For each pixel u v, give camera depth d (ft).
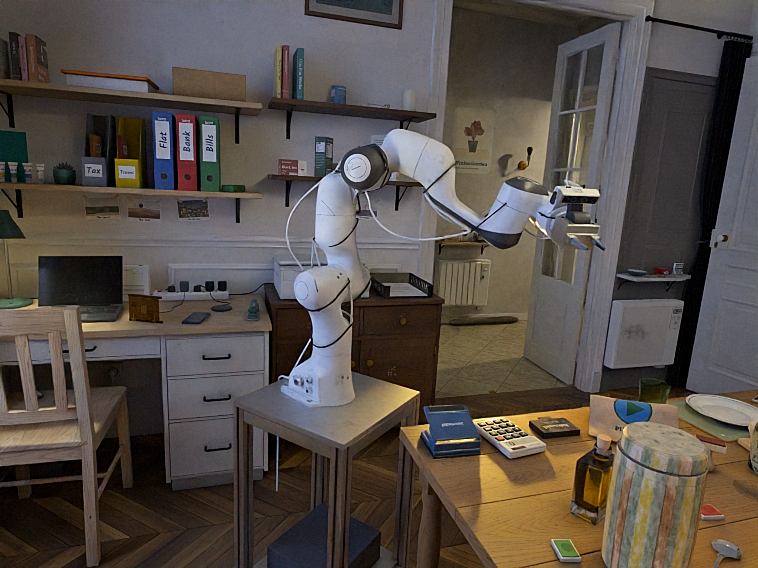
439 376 11.628
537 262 12.634
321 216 4.240
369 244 8.913
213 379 6.684
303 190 8.400
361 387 4.938
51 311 4.886
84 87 6.371
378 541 5.141
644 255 10.875
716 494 3.319
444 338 14.566
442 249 15.643
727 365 10.761
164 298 7.639
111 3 7.060
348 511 4.063
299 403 4.515
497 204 3.991
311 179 7.630
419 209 9.097
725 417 4.424
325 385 4.465
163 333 6.306
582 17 15.061
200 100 6.802
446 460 3.563
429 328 8.003
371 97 8.424
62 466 7.299
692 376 11.458
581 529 2.903
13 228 6.102
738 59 10.344
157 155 6.786
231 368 6.727
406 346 7.945
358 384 5.008
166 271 8.009
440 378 11.510
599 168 10.515
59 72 7.042
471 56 14.647
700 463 2.305
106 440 8.142
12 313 4.775
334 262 4.503
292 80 7.992
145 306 6.465
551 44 15.334
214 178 7.065
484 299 16.042
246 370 6.795
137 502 6.659
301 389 4.643
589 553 2.721
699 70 10.333
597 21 14.736
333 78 8.175
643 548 2.402
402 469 5.006
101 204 7.533
